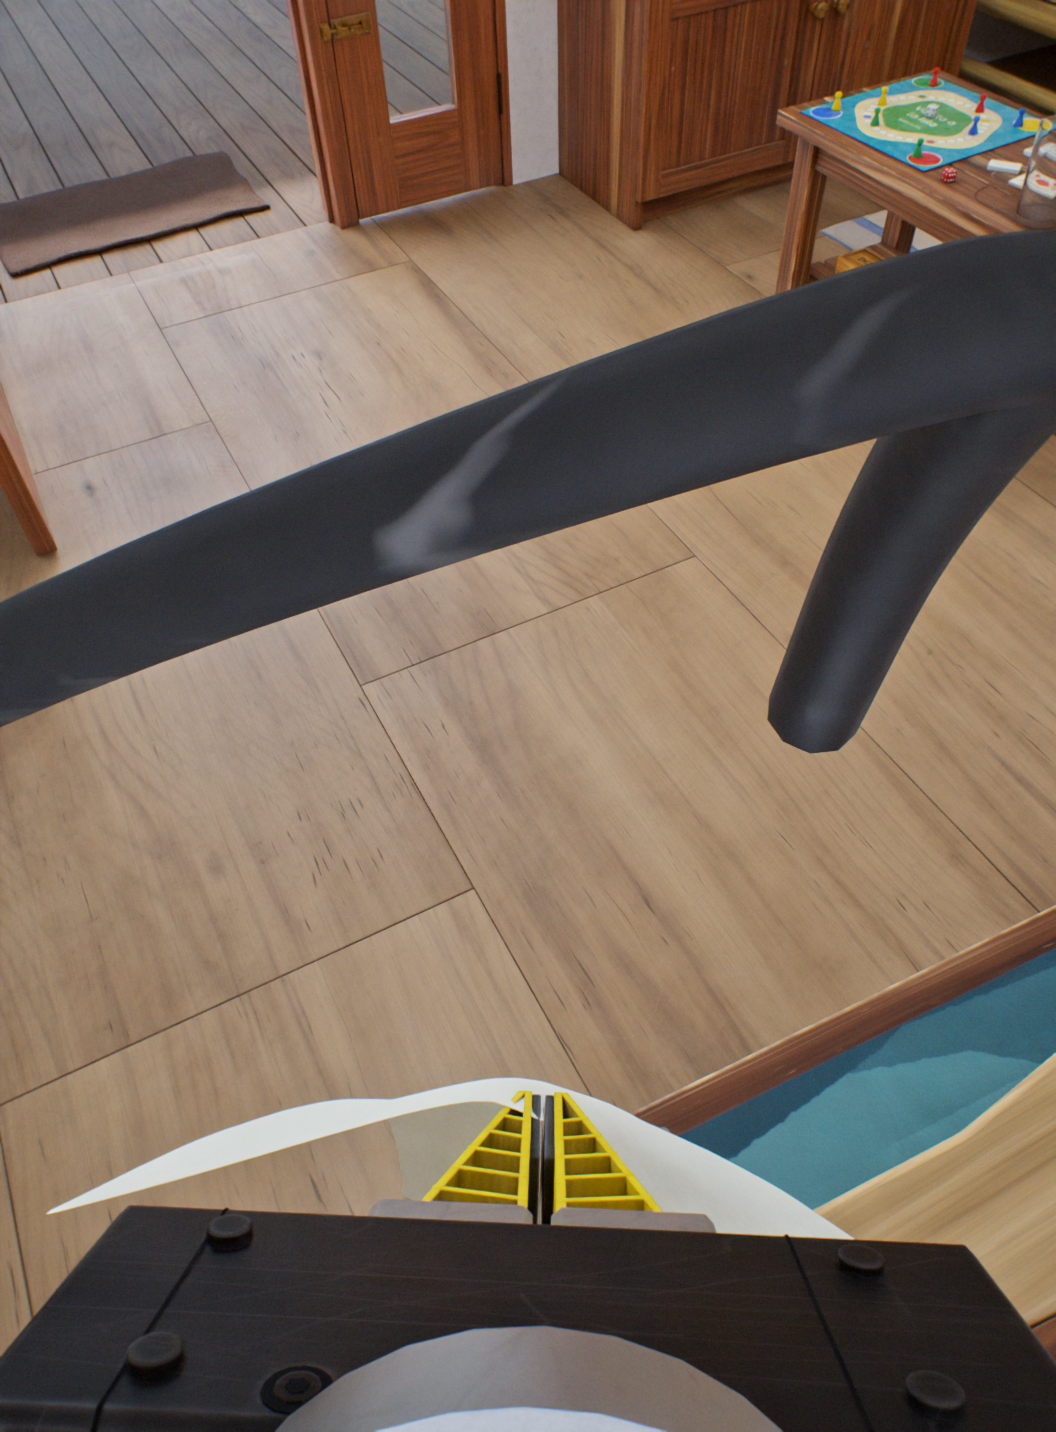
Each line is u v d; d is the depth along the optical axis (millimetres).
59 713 1567
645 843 1381
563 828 1401
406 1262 137
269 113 3073
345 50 2305
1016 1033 735
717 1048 1197
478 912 1323
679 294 2306
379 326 2264
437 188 2614
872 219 2494
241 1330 121
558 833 1396
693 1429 93
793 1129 698
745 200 2593
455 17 2364
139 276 2450
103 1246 138
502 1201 177
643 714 1525
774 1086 718
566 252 2451
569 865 1363
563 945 1289
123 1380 112
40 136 3022
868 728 1493
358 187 2521
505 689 1567
